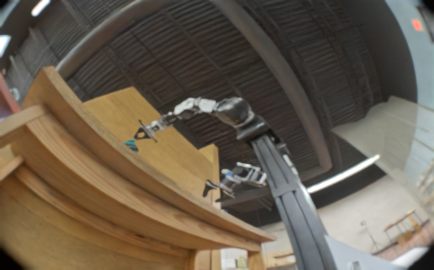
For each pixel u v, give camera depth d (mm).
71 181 427
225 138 4183
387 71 2578
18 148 358
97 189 297
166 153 1587
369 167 4796
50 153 243
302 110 2785
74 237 393
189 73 3316
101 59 3007
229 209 6085
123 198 336
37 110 243
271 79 3364
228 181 634
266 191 4036
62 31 2398
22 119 198
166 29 2765
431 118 1715
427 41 785
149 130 796
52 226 347
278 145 590
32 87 243
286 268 2916
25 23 1502
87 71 3132
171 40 2916
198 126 4037
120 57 3006
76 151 303
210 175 2089
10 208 223
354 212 3647
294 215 246
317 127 2959
